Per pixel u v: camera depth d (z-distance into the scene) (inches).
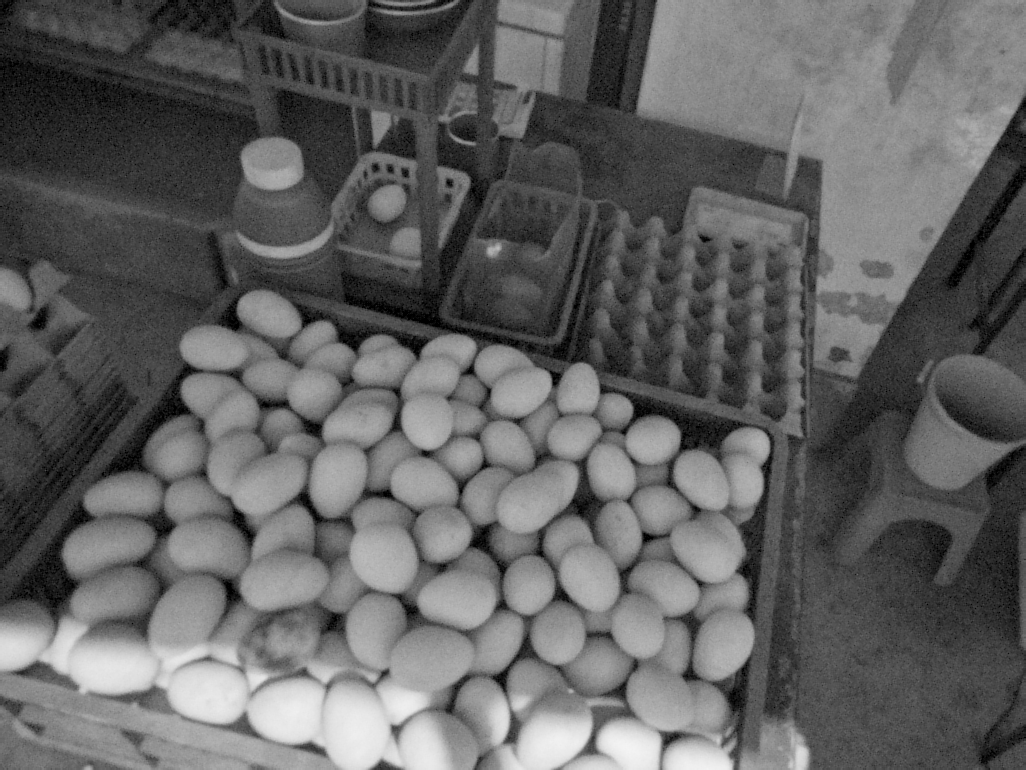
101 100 85.25
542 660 28.62
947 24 52.70
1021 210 117.29
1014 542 82.05
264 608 25.90
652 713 26.30
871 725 68.67
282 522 27.66
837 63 55.77
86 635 25.00
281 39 31.96
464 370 34.40
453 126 49.21
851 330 73.15
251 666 25.20
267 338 35.47
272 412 32.75
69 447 32.10
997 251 110.67
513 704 26.98
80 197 77.83
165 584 27.90
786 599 36.66
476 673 27.02
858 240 65.96
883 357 95.23
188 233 78.60
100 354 32.33
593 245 49.09
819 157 61.17
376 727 24.54
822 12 53.52
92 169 79.00
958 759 68.07
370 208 44.95
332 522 29.44
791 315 46.08
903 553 79.32
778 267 49.15
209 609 26.06
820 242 66.77
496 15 40.02
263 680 26.78
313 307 35.65
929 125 57.82
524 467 31.37
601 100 98.87
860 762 66.71
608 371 42.40
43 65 78.47
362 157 45.90
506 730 26.68
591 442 32.33
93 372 32.29
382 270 42.53
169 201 77.98
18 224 82.14
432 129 33.87
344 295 41.95
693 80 58.53
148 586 26.83
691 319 44.94
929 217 63.23
